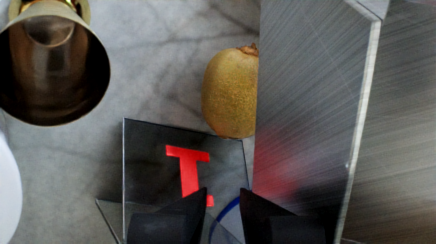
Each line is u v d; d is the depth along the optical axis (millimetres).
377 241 276
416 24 207
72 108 245
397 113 232
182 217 187
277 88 223
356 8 147
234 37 317
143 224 184
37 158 328
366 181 258
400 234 268
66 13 222
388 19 210
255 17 313
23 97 243
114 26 293
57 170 337
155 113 332
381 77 225
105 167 345
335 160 176
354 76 154
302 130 202
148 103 327
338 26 159
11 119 308
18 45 258
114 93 317
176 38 307
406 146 239
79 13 274
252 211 221
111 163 345
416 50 213
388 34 214
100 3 284
